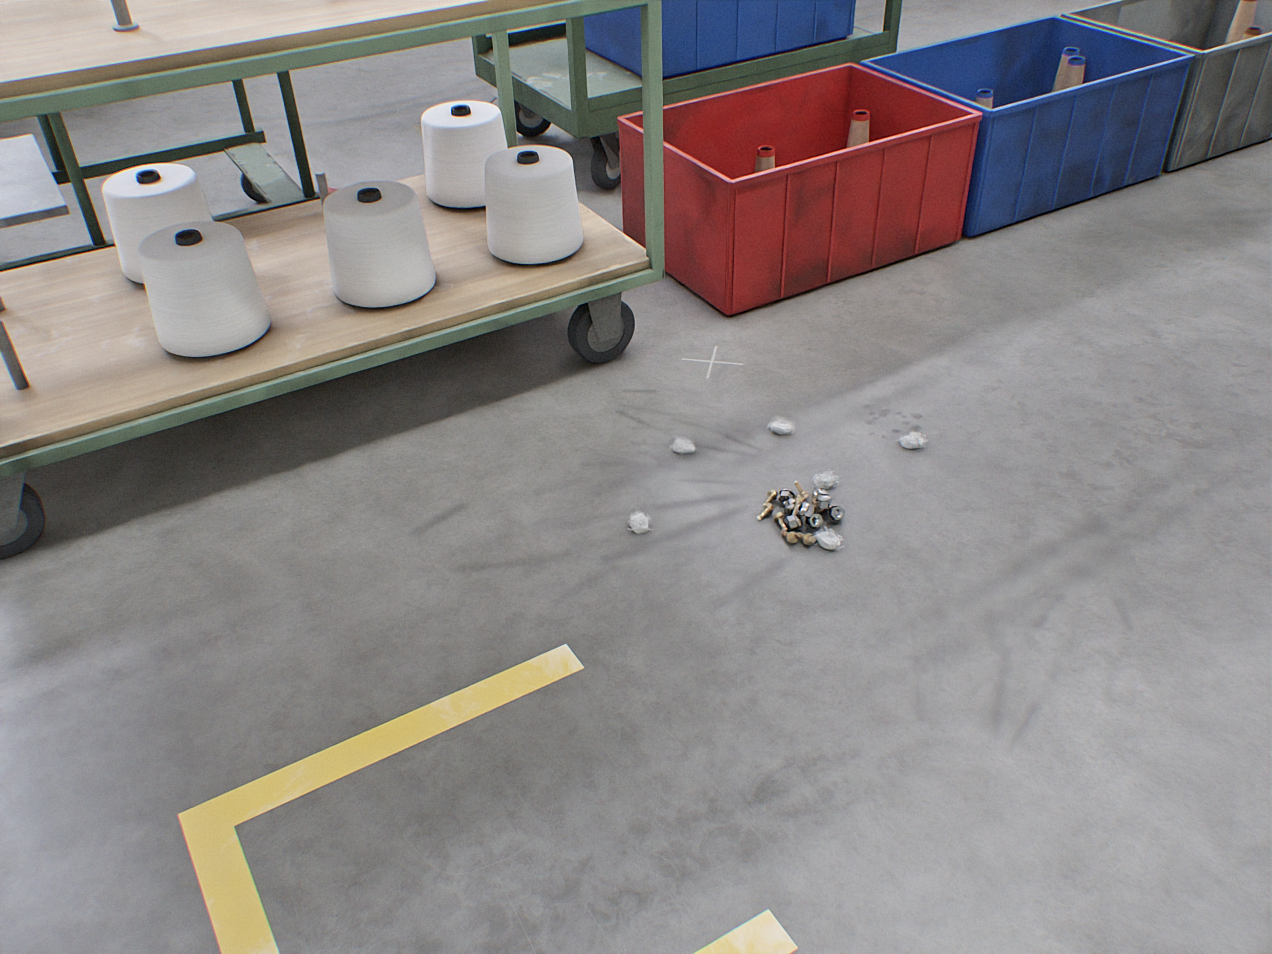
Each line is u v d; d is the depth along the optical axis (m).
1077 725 1.348
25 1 1.604
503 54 2.206
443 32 1.537
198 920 1.174
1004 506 1.683
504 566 1.605
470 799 1.285
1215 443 1.796
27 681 1.452
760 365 2.024
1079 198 2.526
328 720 1.385
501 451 1.832
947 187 2.285
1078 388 1.935
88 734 1.378
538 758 1.329
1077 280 2.249
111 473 1.812
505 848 1.232
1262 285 2.209
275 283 1.896
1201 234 2.397
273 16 1.515
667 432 1.862
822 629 1.487
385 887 1.198
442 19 1.537
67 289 1.896
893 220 2.253
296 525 1.692
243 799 1.294
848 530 1.648
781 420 1.859
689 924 1.154
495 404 1.945
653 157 1.818
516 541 1.648
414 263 1.790
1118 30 2.642
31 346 1.744
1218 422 1.842
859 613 1.509
